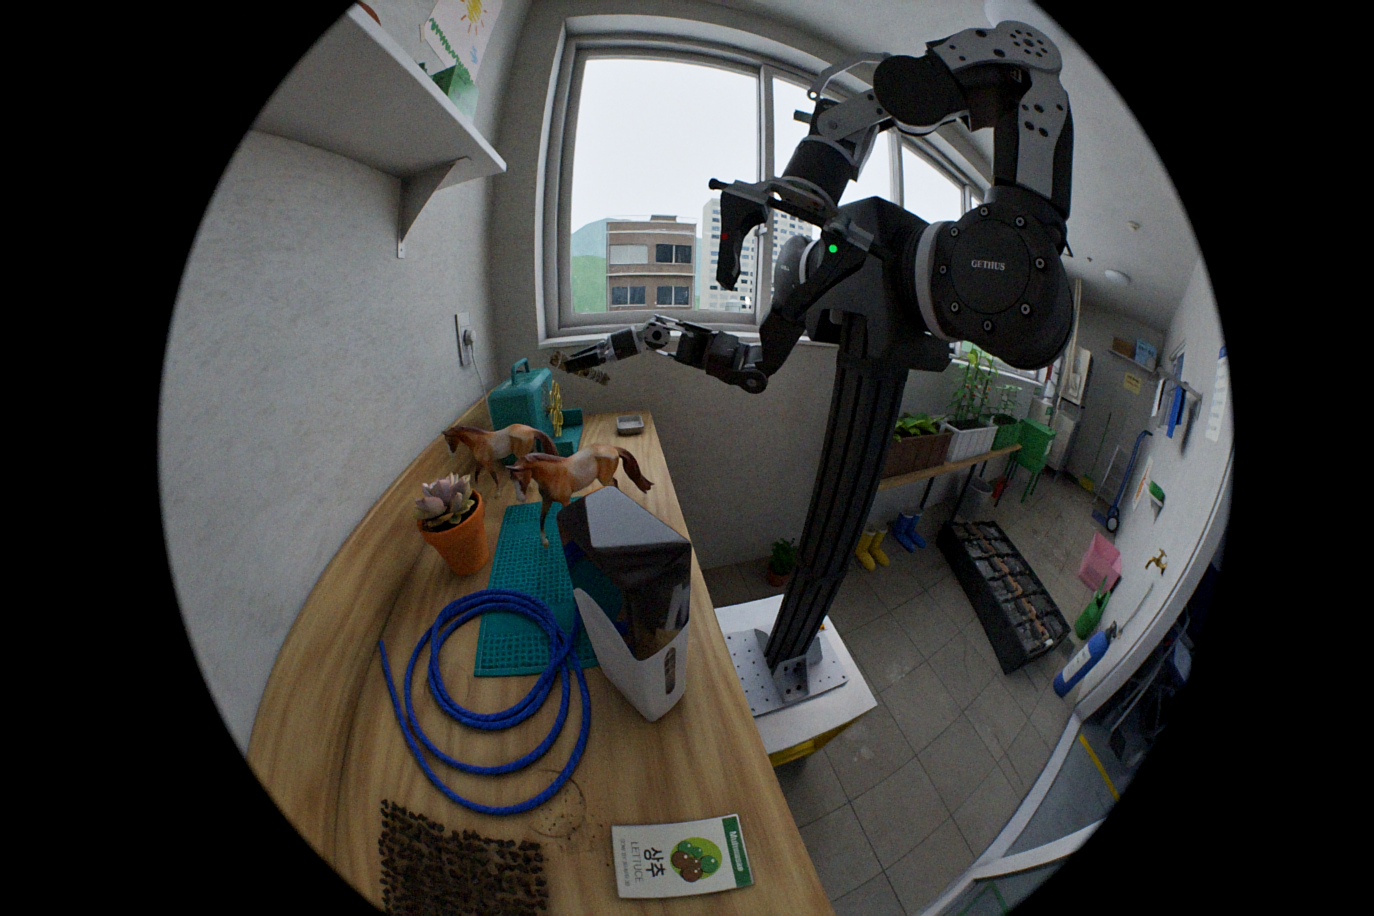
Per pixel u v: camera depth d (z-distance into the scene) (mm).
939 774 432
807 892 62
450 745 145
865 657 947
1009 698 542
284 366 108
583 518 165
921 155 924
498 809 106
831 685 493
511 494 533
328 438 193
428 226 359
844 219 178
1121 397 1150
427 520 319
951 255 142
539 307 842
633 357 949
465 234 518
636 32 474
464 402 614
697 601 359
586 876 76
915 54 356
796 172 179
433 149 204
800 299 213
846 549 381
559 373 907
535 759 166
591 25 394
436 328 466
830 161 167
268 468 90
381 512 276
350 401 237
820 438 1271
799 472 1318
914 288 185
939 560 1359
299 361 132
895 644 970
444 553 313
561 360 569
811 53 533
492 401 550
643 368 972
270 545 79
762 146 838
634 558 143
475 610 291
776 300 433
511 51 332
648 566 140
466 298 586
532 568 379
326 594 139
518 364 610
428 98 105
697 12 402
